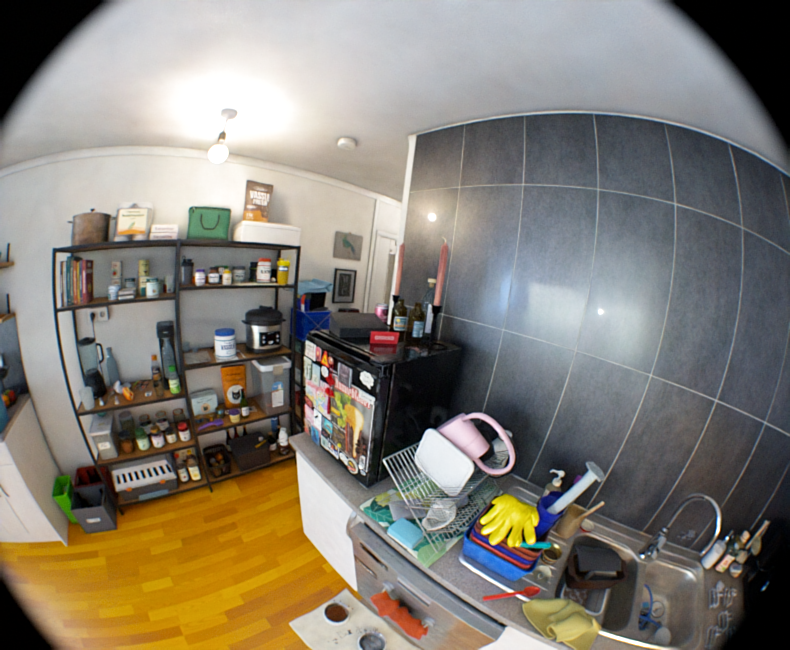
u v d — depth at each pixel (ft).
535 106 2.218
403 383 2.771
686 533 1.381
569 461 2.774
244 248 5.633
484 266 3.388
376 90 2.570
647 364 2.049
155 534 3.447
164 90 1.638
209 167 4.305
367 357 2.714
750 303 0.937
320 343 3.154
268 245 4.922
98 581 1.591
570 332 2.699
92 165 2.242
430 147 3.626
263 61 1.744
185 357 4.637
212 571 3.279
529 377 3.129
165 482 4.277
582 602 1.620
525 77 1.732
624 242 2.065
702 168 1.024
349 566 3.268
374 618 3.152
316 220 6.763
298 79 2.246
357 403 2.767
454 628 1.642
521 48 1.289
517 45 1.265
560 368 2.828
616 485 2.290
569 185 2.367
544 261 2.804
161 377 4.730
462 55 1.656
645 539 1.790
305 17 1.128
